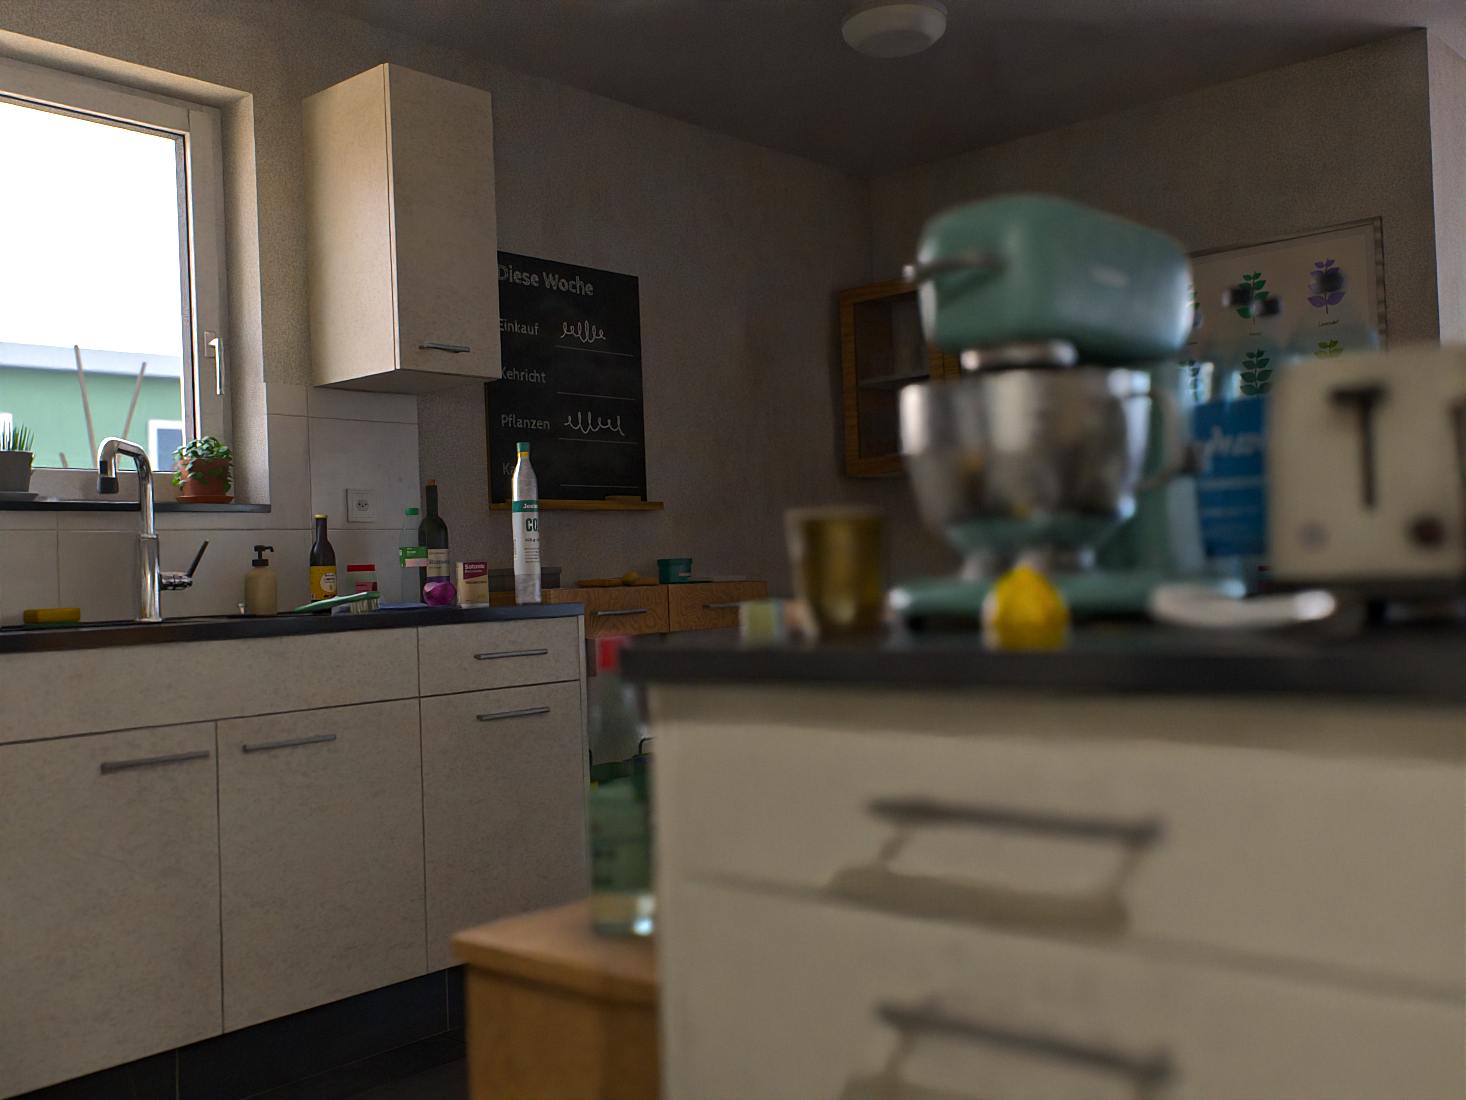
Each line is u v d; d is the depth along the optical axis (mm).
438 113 3386
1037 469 1106
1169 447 1106
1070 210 1161
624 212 4340
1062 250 1144
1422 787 708
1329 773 737
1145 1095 805
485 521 3884
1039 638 891
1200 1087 784
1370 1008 725
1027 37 3964
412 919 2938
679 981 1046
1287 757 751
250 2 3435
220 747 2643
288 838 2737
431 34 3773
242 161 3460
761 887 998
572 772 3281
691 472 4508
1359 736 727
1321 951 741
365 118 3346
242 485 3474
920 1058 905
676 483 4454
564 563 4090
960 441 1125
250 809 2682
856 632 1046
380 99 3306
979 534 1143
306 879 2762
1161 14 3845
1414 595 958
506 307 3956
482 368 3446
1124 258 1214
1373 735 723
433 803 2989
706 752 1025
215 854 2626
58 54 3148
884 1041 923
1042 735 846
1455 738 698
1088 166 4723
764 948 990
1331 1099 739
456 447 3823
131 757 2519
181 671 2594
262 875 2694
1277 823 755
